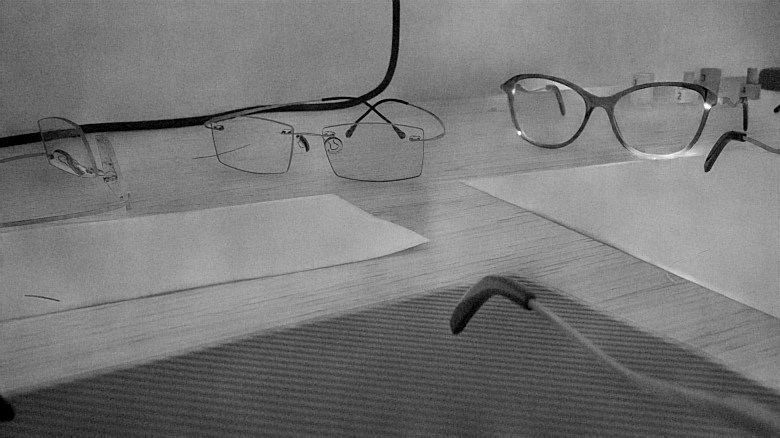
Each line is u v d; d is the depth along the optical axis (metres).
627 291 0.272
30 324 0.243
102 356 0.222
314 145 0.524
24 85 0.582
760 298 0.265
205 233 0.331
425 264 0.298
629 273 0.290
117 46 0.607
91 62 0.601
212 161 0.473
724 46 0.952
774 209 0.374
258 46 0.663
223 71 0.653
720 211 0.370
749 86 0.752
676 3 0.894
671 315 0.252
